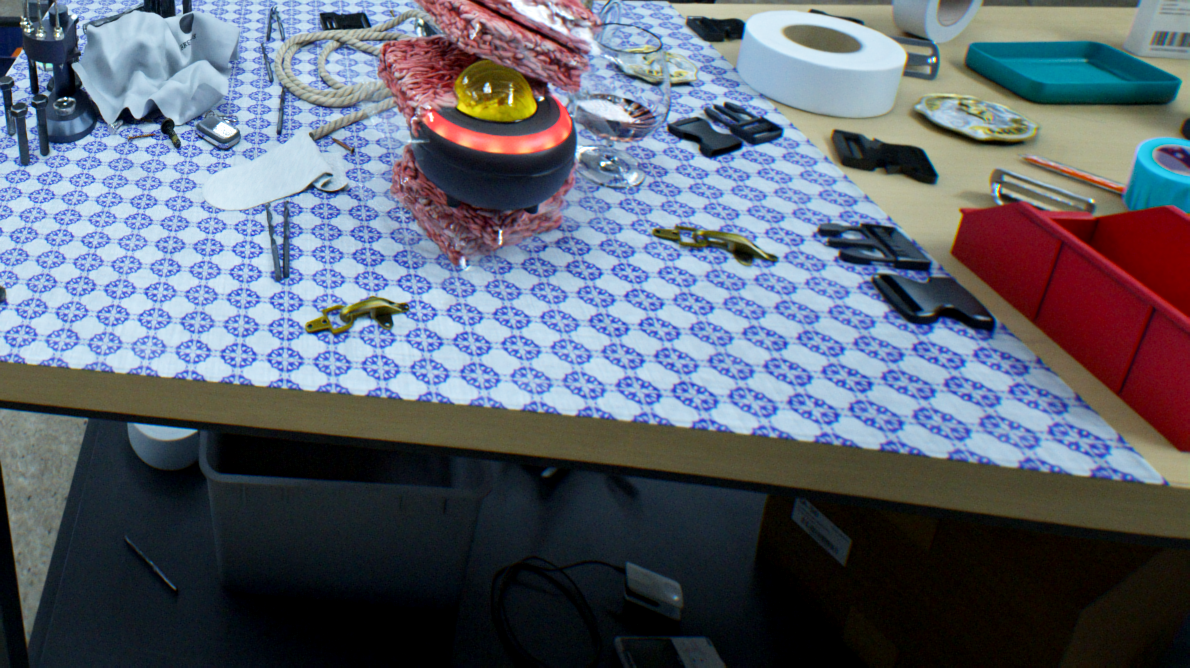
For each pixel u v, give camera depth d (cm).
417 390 64.4
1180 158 75.8
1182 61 100.7
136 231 84.5
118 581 112.1
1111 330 61.1
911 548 91.7
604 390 63.2
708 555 110.2
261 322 72.1
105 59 106.6
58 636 106.4
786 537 105.4
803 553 103.6
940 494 58.0
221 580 110.0
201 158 95.6
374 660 101.4
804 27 102.6
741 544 111.2
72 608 109.3
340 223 83.3
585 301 71.5
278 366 67.6
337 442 72.8
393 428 65.0
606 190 85.0
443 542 100.6
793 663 99.0
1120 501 55.8
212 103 102.8
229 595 109.4
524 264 76.1
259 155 95.3
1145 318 58.7
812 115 95.0
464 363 66.5
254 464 126.0
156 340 71.1
